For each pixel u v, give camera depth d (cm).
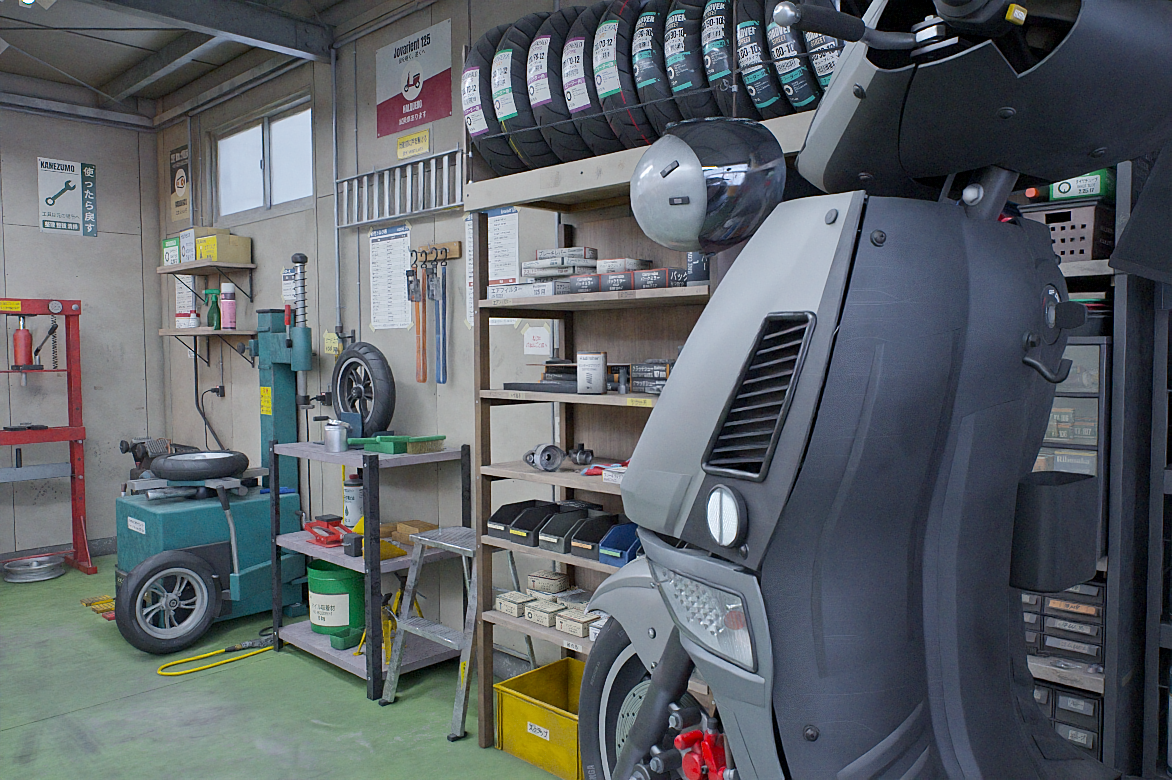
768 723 76.4
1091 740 153.9
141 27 413.7
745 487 79.1
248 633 376.9
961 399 76.7
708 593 86.0
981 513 78.8
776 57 186.1
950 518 78.6
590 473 241.9
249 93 447.3
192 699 306.3
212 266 438.0
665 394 89.6
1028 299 78.6
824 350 71.7
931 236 73.9
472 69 245.6
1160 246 136.1
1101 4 61.2
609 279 226.8
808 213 77.9
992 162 74.5
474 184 255.1
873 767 75.5
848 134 78.9
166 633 350.7
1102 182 147.4
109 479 522.7
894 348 71.7
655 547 91.6
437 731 279.7
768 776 77.3
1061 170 76.7
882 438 72.6
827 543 75.0
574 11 235.9
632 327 271.1
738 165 162.3
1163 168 135.5
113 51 446.8
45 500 498.9
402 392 362.0
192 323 475.4
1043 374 77.5
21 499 490.3
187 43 419.9
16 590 446.3
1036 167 75.3
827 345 71.5
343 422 326.5
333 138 384.4
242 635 374.3
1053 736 92.9
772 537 75.3
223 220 486.1
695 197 164.4
